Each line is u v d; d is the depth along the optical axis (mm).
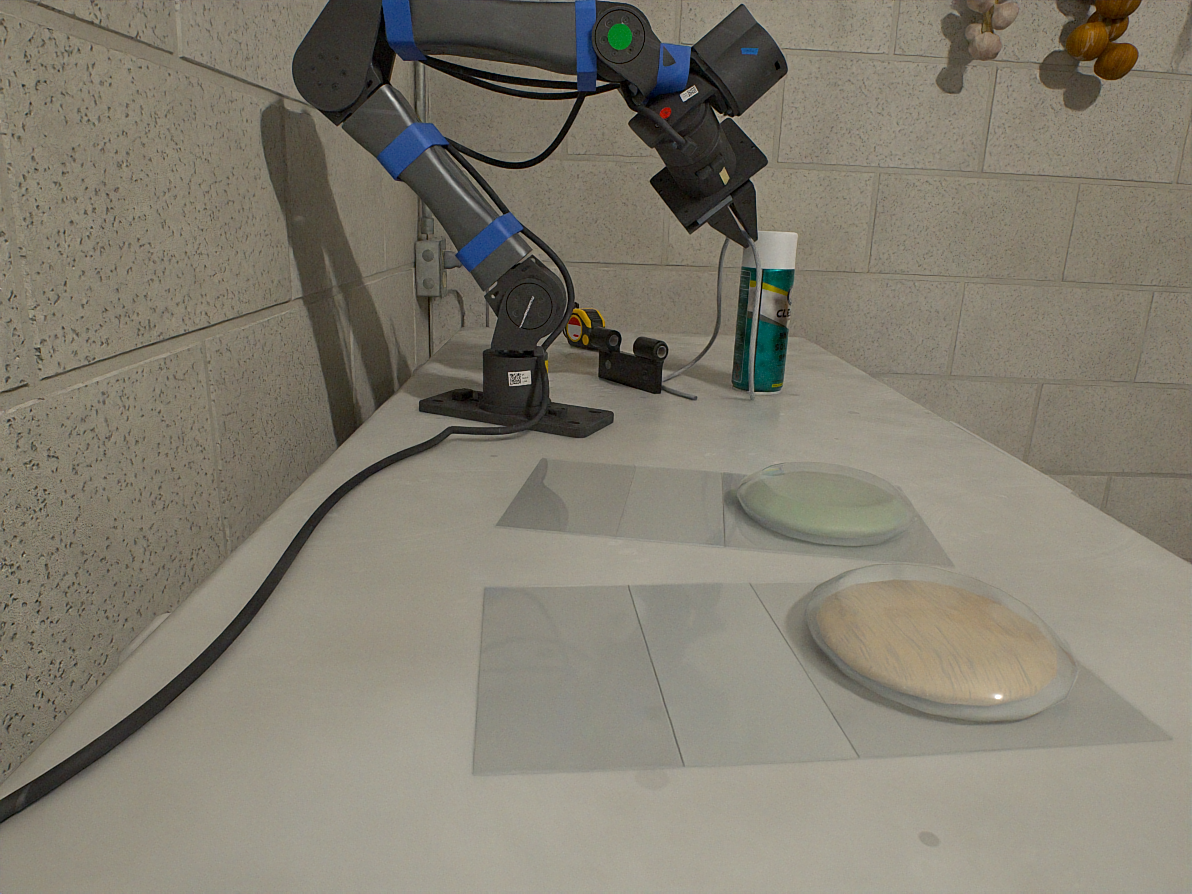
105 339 487
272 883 235
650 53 656
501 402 749
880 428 785
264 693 328
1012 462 687
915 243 1532
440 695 332
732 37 663
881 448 716
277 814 263
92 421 476
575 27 655
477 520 521
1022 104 1457
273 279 759
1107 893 239
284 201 779
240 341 689
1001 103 1456
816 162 1487
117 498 506
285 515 517
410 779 282
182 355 587
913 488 611
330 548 470
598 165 1486
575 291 1555
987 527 537
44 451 432
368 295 1107
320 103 666
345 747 298
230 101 649
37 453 426
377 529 500
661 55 656
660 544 493
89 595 477
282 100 770
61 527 449
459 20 654
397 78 1229
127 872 236
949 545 505
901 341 1587
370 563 453
